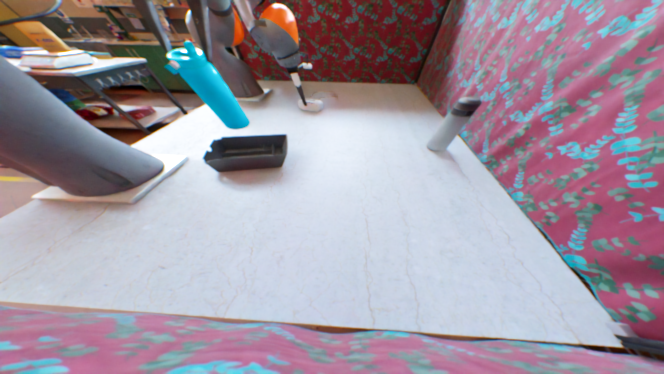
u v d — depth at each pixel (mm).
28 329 202
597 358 229
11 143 346
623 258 304
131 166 492
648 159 287
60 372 129
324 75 1377
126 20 2817
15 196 1446
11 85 303
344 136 771
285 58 716
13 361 135
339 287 338
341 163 627
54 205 475
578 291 337
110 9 2598
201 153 663
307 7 1042
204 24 338
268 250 390
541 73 472
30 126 340
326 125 848
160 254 381
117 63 1662
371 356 196
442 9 1019
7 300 317
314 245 400
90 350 163
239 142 653
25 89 318
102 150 442
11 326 215
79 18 2831
